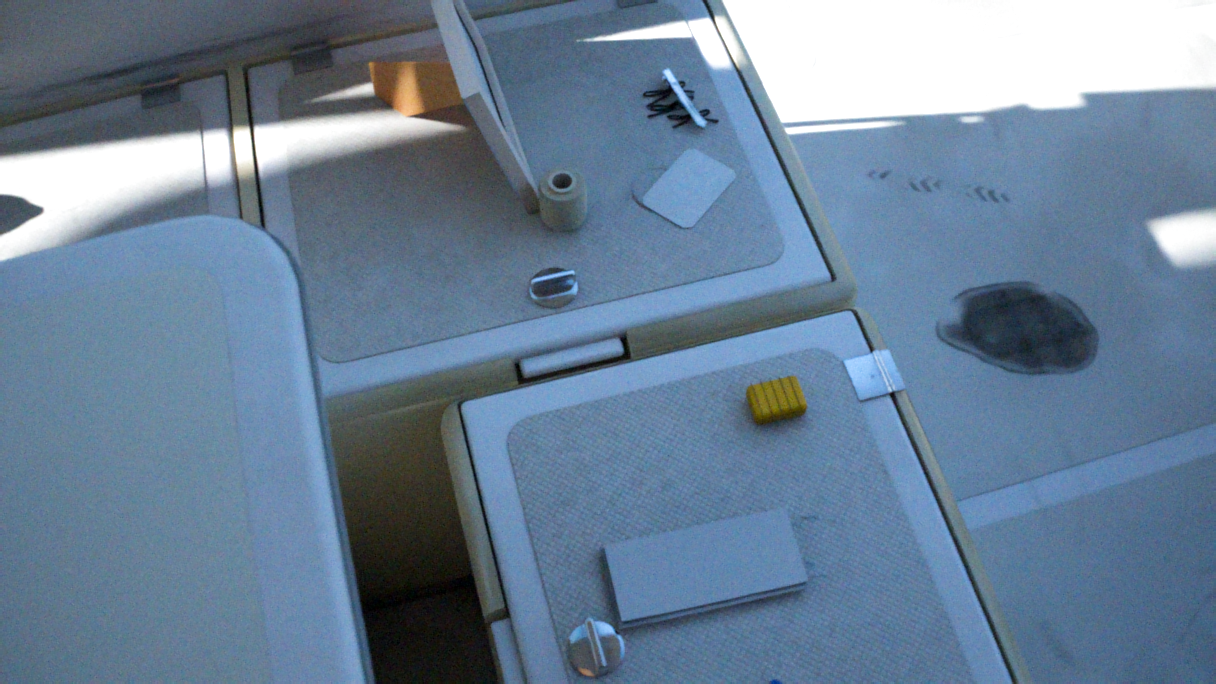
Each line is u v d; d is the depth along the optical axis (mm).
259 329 668
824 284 1011
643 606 846
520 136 1099
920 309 1531
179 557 592
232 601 580
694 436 931
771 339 981
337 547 604
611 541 884
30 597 579
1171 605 1308
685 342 996
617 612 847
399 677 1272
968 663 832
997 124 1707
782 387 934
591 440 930
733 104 1123
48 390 645
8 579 584
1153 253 1582
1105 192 1639
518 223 1044
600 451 924
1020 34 1812
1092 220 1612
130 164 1085
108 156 1091
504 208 1053
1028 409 1450
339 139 1098
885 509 897
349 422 957
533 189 1022
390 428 981
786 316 1008
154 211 1054
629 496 904
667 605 847
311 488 615
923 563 873
